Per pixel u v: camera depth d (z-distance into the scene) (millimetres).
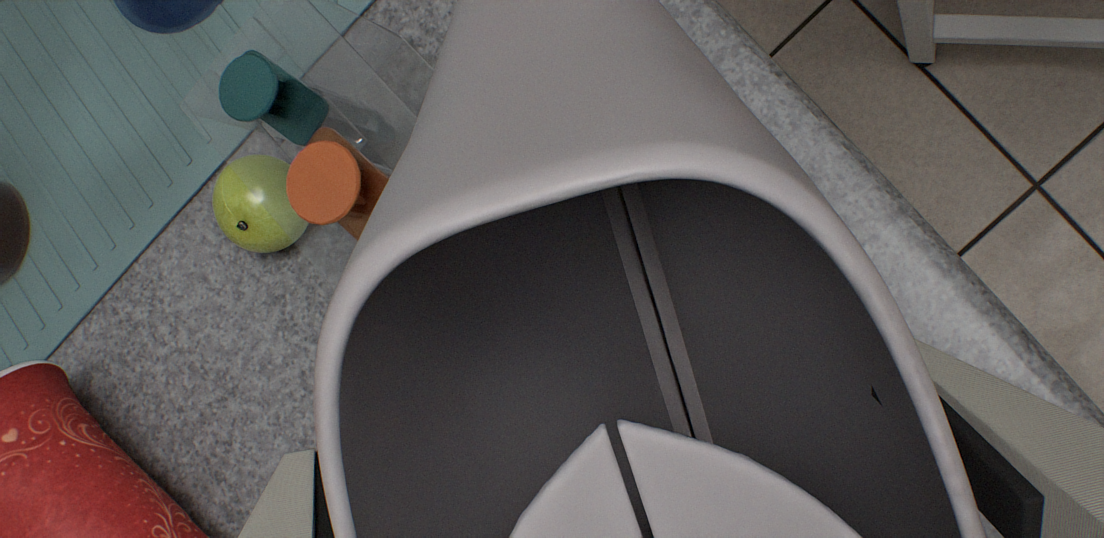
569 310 213
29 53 466
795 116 364
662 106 93
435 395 140
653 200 232
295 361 420
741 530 95
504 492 164
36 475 385
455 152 96
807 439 189
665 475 93
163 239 442
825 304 141
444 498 136
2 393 394
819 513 95
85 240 451
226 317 430
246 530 104
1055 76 1172
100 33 454
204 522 430
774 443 215
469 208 84
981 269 1189
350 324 88
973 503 97
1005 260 1181
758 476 93
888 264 352
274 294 424
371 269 86
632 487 233
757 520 95
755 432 227
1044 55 1176
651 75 103
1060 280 1162
